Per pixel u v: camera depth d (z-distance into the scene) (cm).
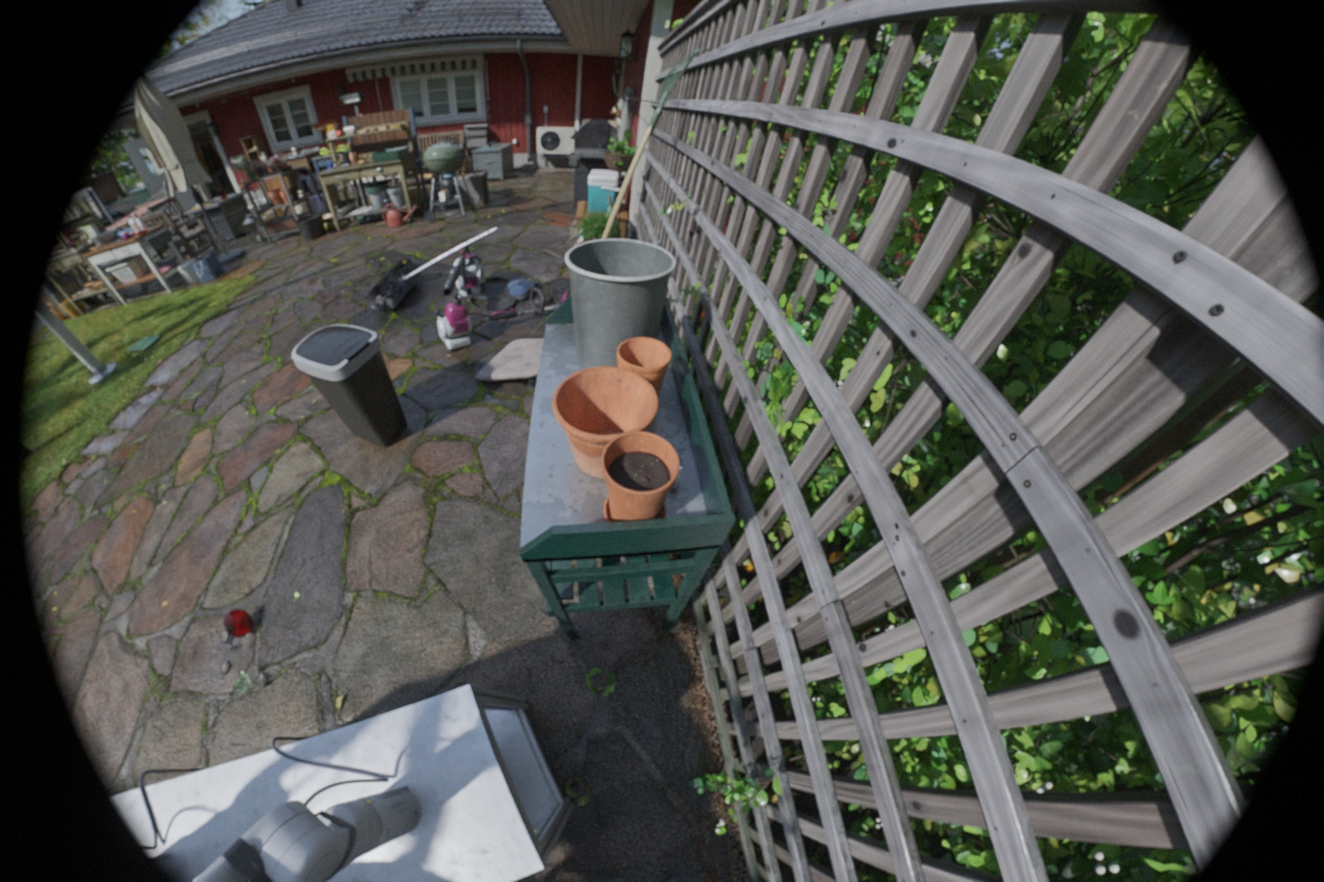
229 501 118.5
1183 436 23.4
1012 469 27.3
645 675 120.8
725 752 99.9
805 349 63.3
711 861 81.7
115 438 112.9
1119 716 35.9
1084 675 19.7
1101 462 21.5
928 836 87.1
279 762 41.2
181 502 108.6
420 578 125.3
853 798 46.1
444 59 411.1
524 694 108.7
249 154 384.6
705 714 115.0
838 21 37.3
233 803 32.7
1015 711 25.2
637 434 62.9
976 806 26.2
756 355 90.0
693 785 94.8
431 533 138.1
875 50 189.2
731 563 100.7
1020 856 18.5
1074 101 34.9
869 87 153.8
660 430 88.0
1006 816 21.3
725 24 87.1
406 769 49.4
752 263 84.5
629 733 106.9
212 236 309.1
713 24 93.0
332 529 127.0
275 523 120.2
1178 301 12.8
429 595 122.2
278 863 18.4
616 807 90.3
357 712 88.7
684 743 107.2
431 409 179.8
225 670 78.1
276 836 20.3
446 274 279.6
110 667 57.1
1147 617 15.1
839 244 50.3
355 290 250.7
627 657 123.9
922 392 40.3
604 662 121.3
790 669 66.4
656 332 95.4
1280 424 8.4
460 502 150.1
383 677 99.0
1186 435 23.2
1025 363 53.1
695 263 129.5
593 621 130.3
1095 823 14.8
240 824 31.0
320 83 365.6
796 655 67.5
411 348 209.9
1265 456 9.3
